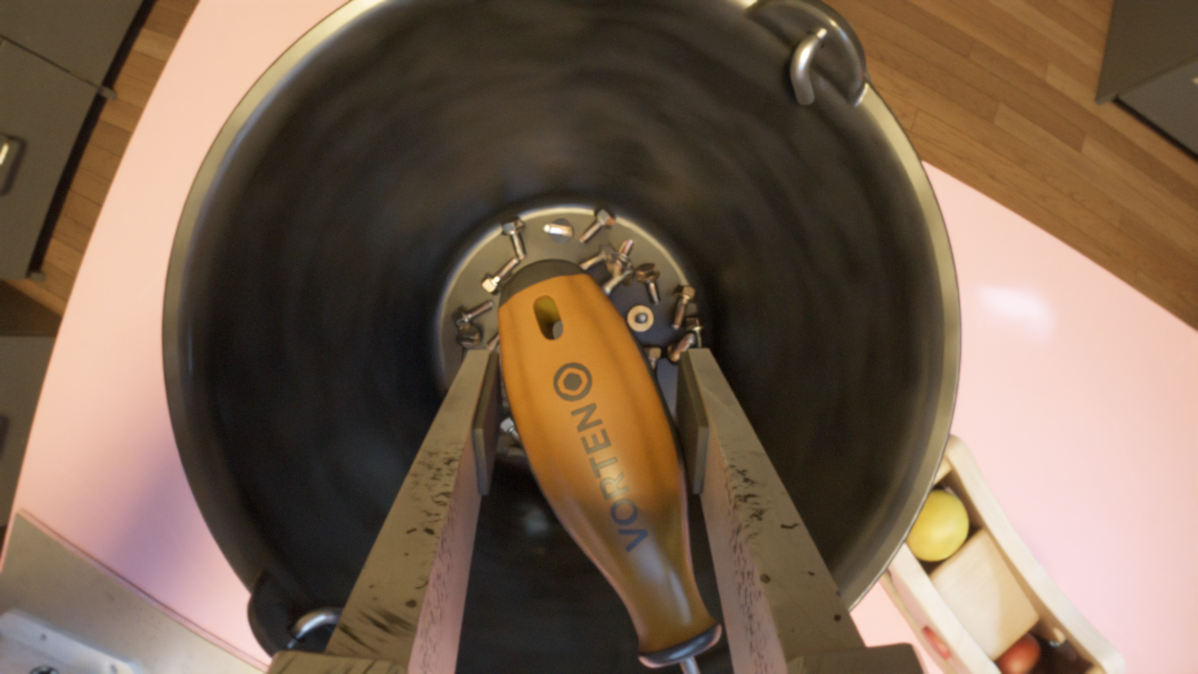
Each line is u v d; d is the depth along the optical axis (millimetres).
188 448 246
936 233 251
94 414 505
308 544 277
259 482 270
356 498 332
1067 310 521
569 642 296
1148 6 1218
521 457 483
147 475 505
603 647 290
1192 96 1116
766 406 392
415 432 437
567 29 293
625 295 507
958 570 422
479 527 395
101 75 1218
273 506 271
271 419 295
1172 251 1360
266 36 512
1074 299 521
